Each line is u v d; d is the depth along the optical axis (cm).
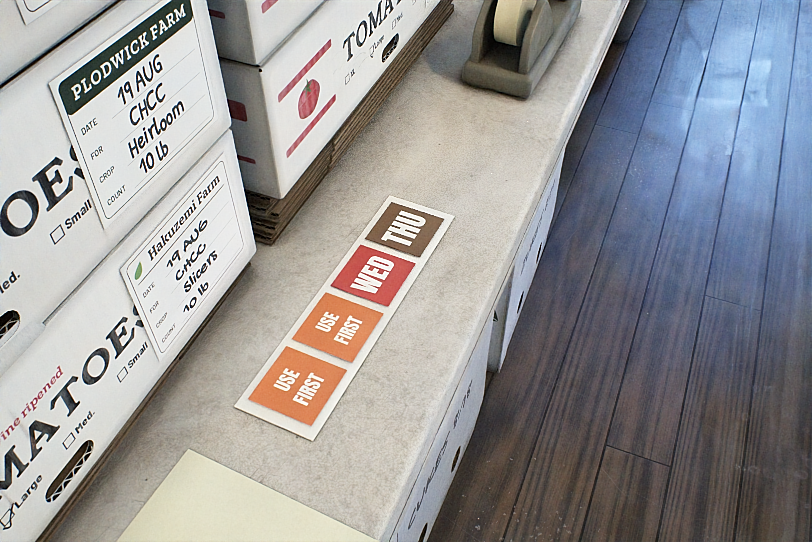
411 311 48.4
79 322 33.9
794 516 90.9
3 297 29.3
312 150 51.0
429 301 49.0
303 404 43.4
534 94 64.8
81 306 33.8
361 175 57.5
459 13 74.0
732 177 133.2
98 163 32.0
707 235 123.3
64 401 34.5
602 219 125.8
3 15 25.7
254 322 47.7
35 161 28.8
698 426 99.2
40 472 34.3
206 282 43.3
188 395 44.0
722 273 117.7
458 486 93.2
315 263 51.2
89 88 30.3
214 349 46.3
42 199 29.7
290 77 45.3
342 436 42.3
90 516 39.0
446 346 46.5
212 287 44.1
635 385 103.5
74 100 29.7
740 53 160.7
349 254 51.6
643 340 108.7
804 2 175.8
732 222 125.5
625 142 139.8
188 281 41.5
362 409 43.5
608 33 73.0
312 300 48.8
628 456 96.2
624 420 99.7
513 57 64.7
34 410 32.8
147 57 33.0
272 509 39.2
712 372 105.0
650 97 149.6
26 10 26.5
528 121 62.2
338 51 50.4
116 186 33.5
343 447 41.8
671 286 115.8
